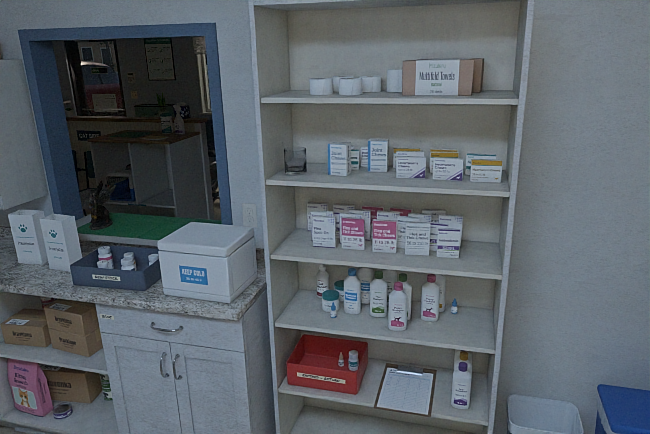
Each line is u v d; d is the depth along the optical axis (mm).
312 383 2197
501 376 2282
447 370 2309
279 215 2087
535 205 2016
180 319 2039
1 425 2699
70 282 2201
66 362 2352
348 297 2141
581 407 2227
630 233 1956
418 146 2052
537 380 2243
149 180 5038
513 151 1670
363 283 2216
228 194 2349
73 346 2400
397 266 1888
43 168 2597
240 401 2088
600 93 1837
